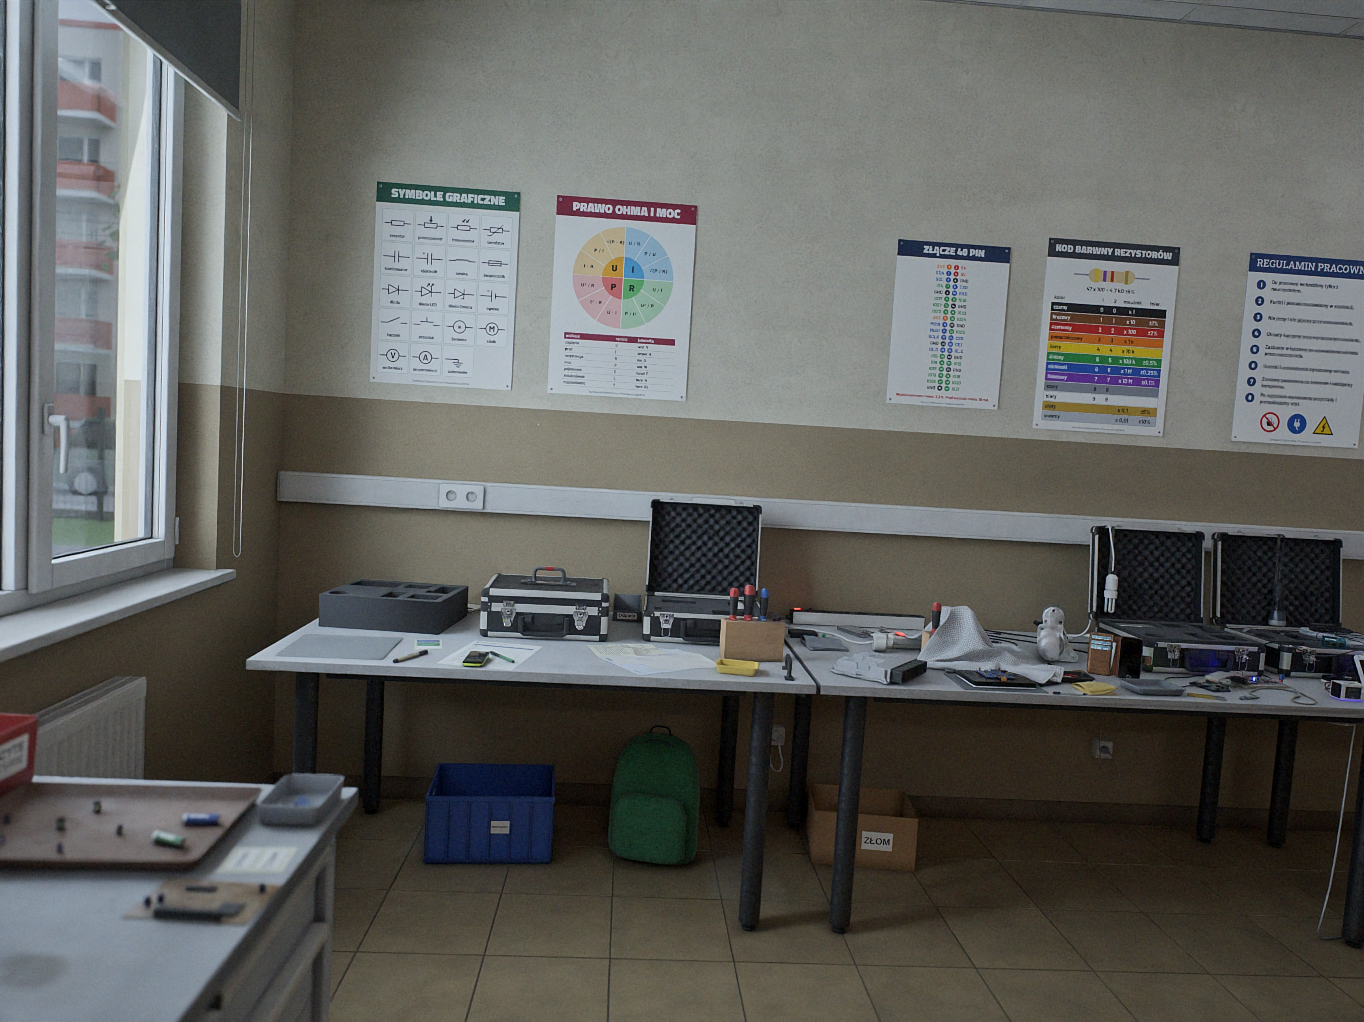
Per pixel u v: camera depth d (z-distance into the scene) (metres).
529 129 3.243
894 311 3.356
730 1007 2.247
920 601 3.446
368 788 3.212
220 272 2.731
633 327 3.308
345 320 3.256
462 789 3.172
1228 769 3.563
